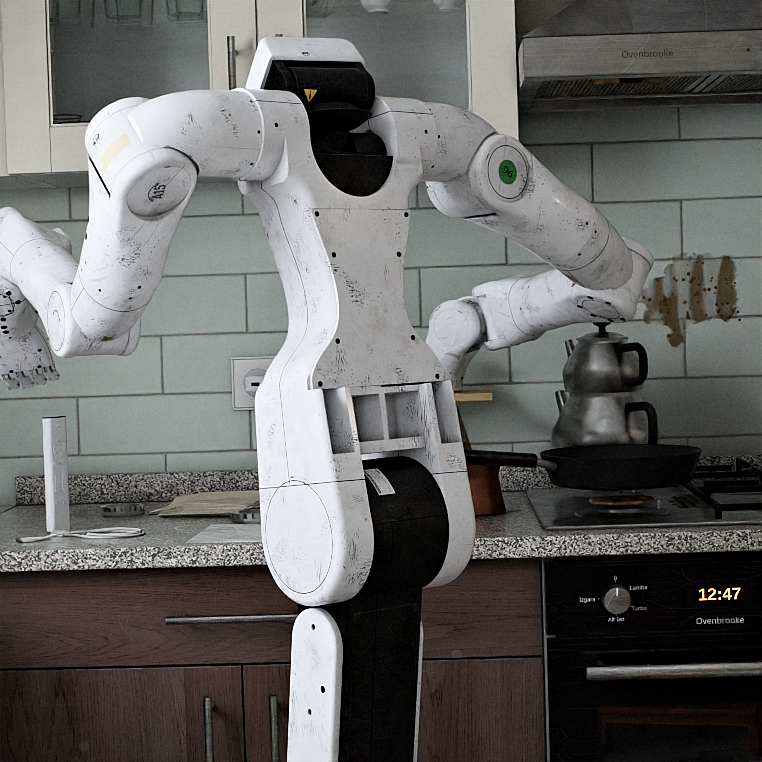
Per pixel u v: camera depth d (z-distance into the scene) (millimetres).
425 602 2525
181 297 3100
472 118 2144
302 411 1951
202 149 1901
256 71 2059
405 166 2056
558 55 2584
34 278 2201
